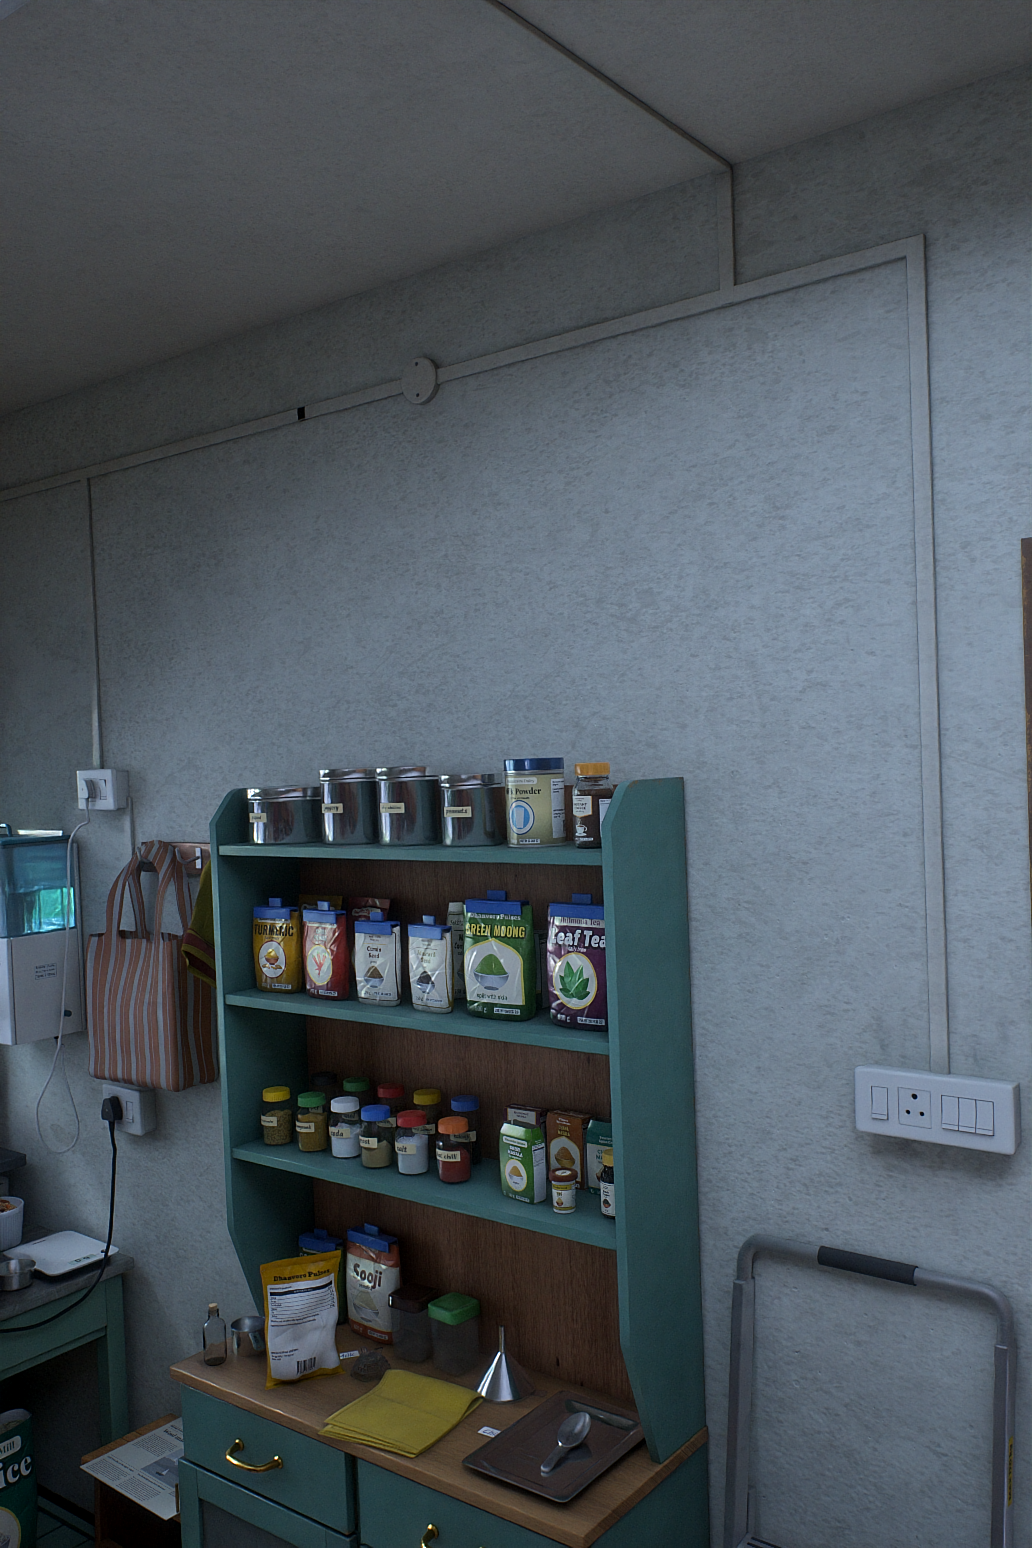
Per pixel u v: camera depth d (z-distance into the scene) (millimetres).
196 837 2701
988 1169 1726
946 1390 1774
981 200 1675
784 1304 1919
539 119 1730
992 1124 1674
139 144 1756
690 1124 1973
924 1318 1789
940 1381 1779
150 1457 2639
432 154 1819
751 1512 1925
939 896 1739
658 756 2009
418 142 1781
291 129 1731
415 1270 2353
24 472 3024
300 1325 2174
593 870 2074
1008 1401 1681
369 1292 2327
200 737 2679
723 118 1747
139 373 2747
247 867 2390
